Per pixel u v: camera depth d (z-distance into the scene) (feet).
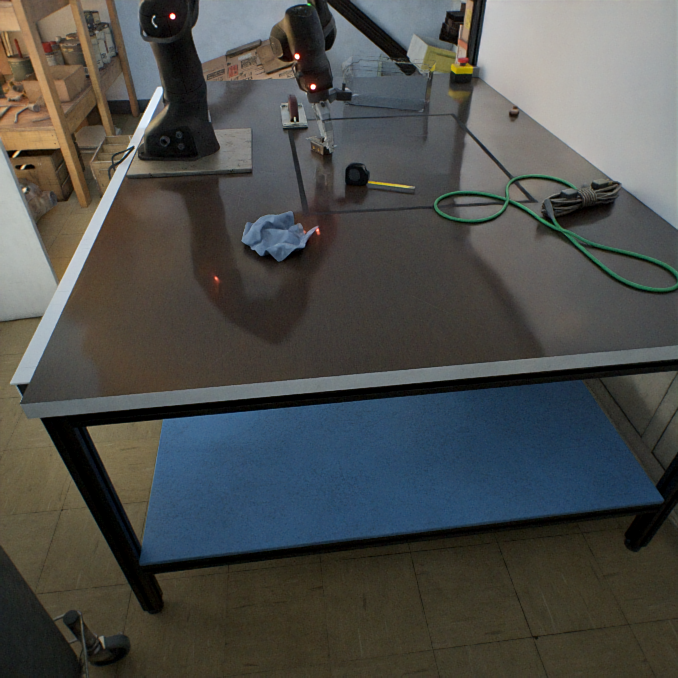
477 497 3.922
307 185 4.370
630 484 4.008
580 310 3.032
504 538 4.486
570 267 3.388
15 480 4.940
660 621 3.968
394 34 13.061
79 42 10.369
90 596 4.115
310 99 4.560
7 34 11.820
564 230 3.689
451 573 4.253
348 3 12.259
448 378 2.729
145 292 3.175
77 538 4.490
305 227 3.807
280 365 2.674
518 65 5.932
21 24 7.531
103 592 4.138
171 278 3.293
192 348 2.777
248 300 3.111
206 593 4.132
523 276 3.307
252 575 4.242
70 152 8.731
